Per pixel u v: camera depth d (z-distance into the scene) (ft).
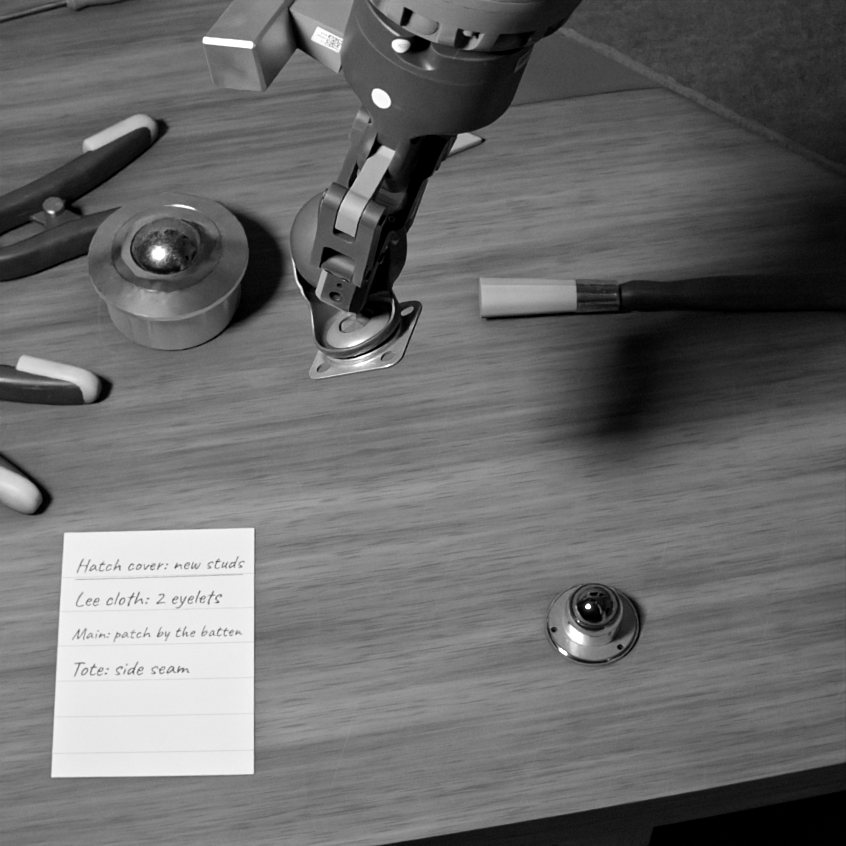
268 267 4.009
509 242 4.044
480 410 3.819
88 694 3.482
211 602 3.586
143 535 3.662
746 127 4.217
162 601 3.586
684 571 3.624
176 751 3.423
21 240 4.050
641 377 3.861
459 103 2.655
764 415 3.812
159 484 3.727
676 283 3.906
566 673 3.511
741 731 3.446
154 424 3.801
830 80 4.281
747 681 3.500
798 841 6.105
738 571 3.624
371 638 3.550
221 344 3.904
